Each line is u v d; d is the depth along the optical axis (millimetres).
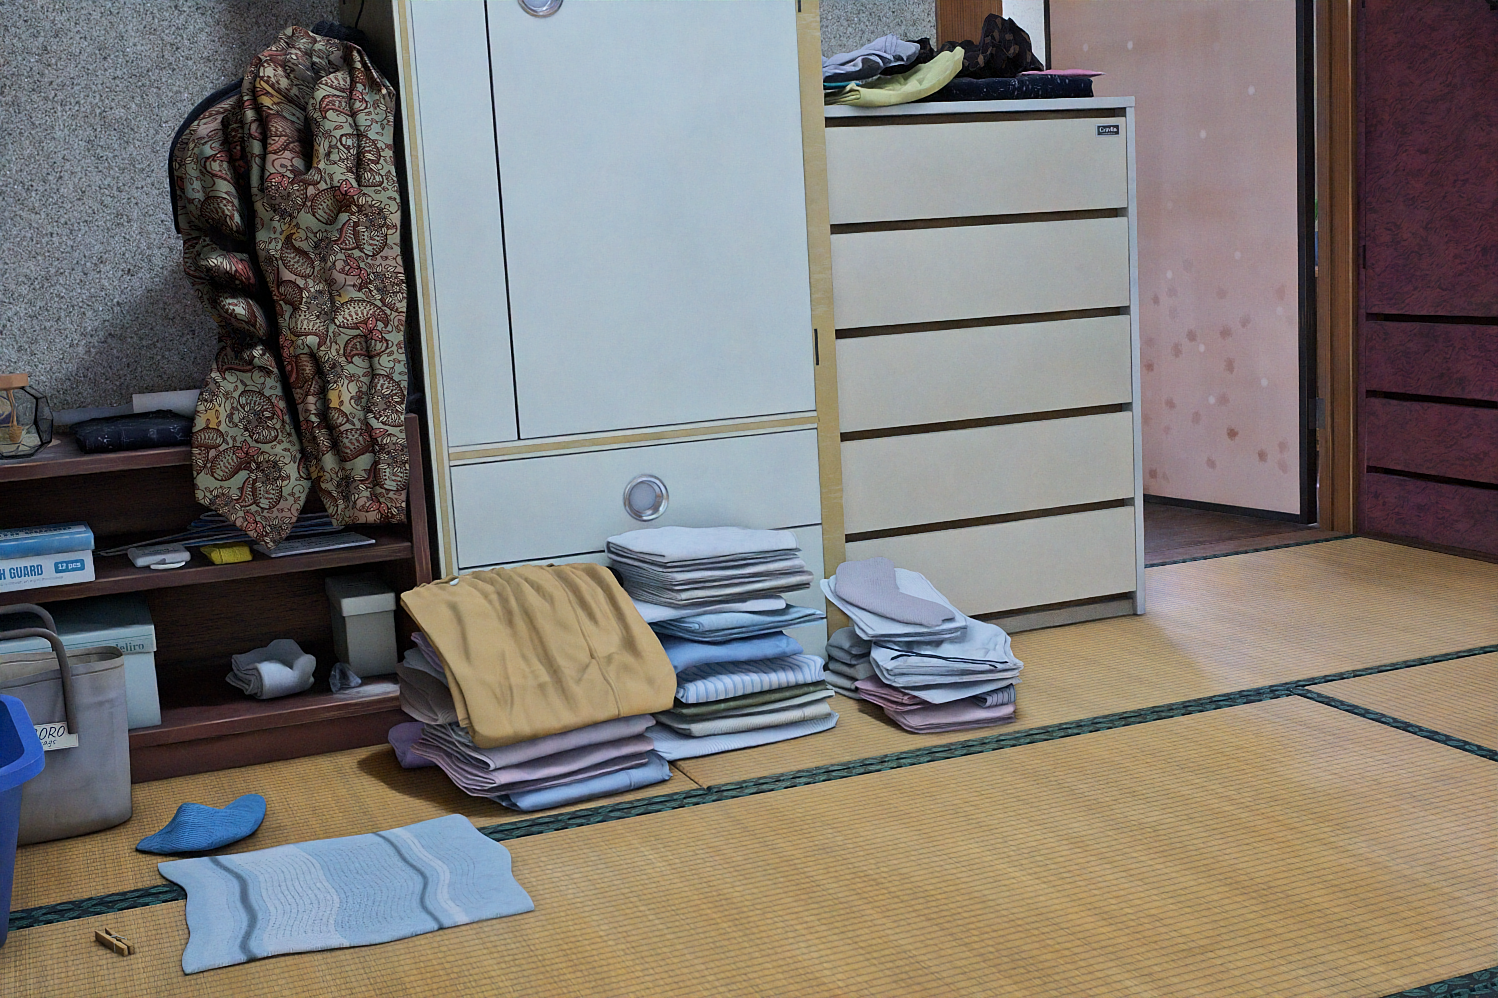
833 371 2725
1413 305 3464
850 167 2745
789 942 1752
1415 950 1651
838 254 2757
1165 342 4035
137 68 2698
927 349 2836
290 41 2425
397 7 2412
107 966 1789
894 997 1615
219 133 2360
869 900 1849
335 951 1795
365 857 2054
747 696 2443
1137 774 2208
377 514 2423
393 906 1896
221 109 2395
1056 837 2003
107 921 1912
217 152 2330
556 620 2317
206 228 2374
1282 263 3721
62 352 2708
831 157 2731
